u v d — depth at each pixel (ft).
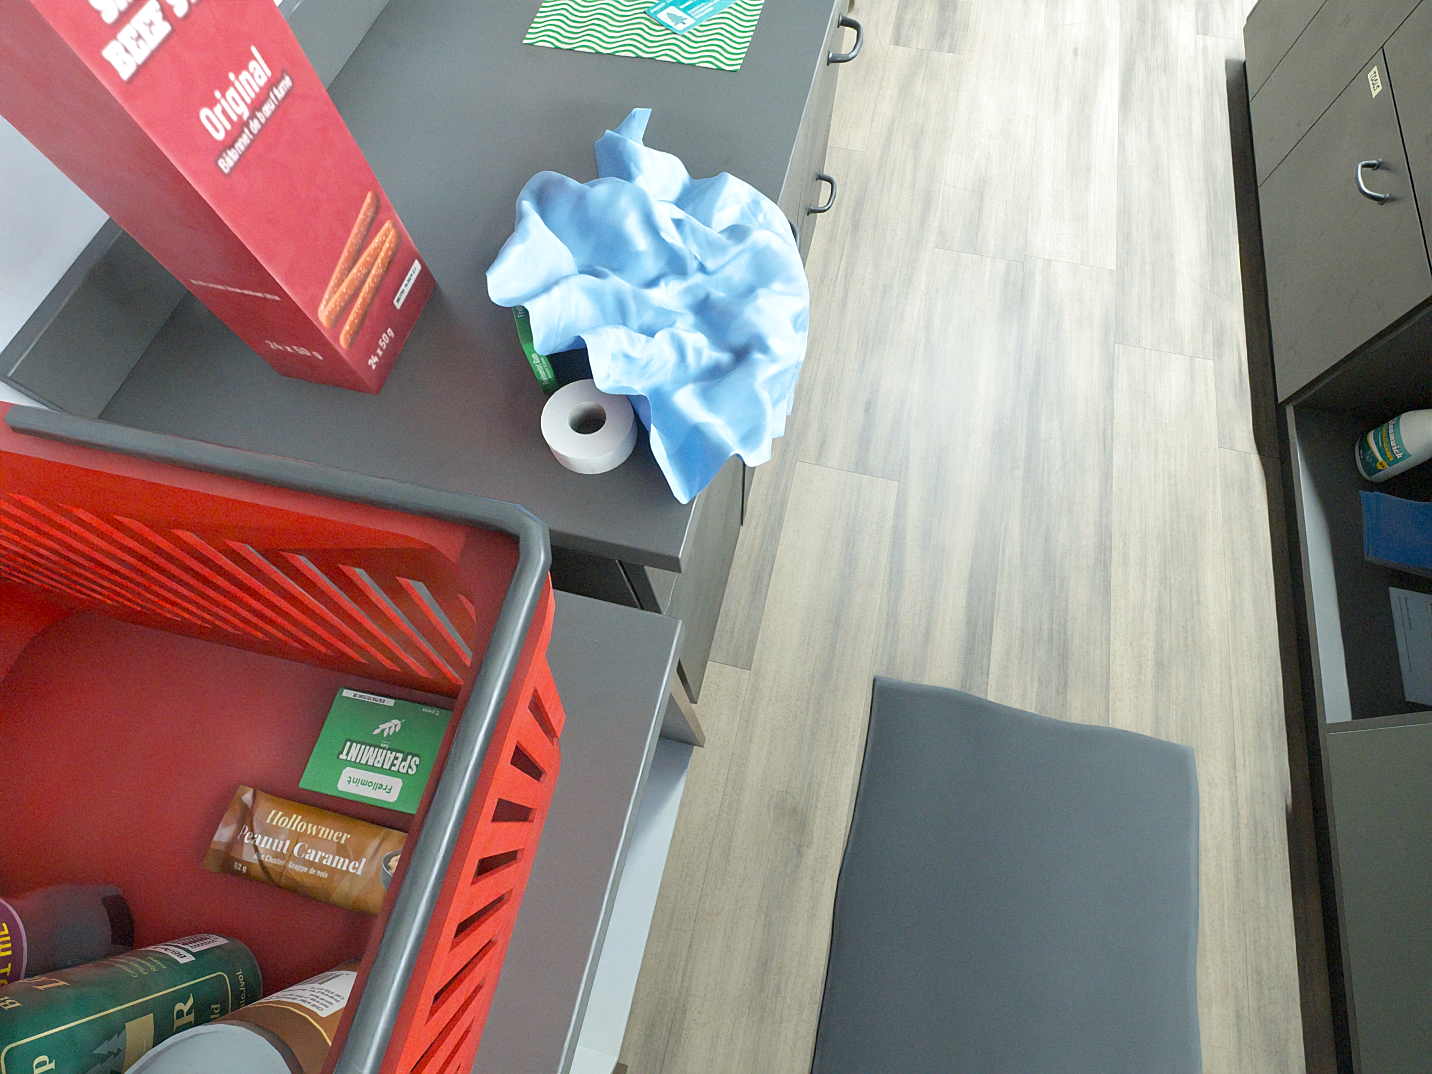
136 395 1.542
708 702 4.136
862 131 6.097
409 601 0.753
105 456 0.613
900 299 5.340
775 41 2.007
